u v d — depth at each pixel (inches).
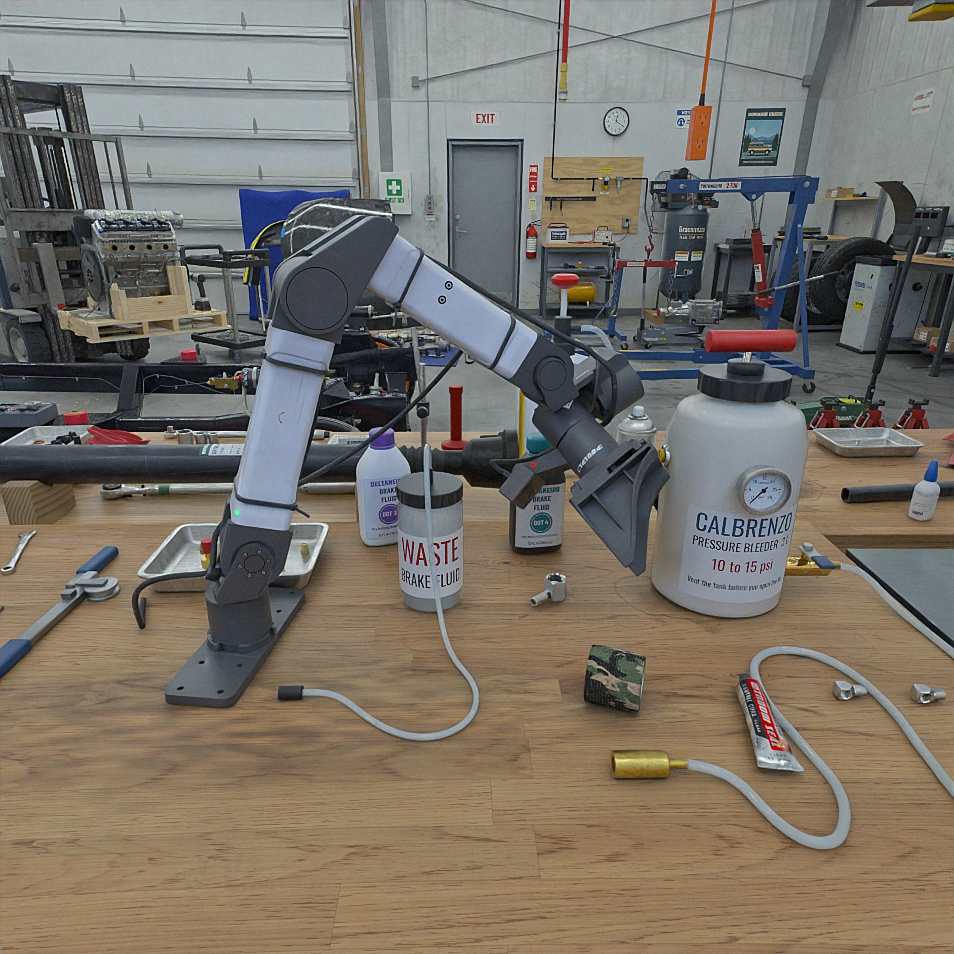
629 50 315.86
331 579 34.72
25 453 43.50
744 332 29.47
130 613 31.89
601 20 311.49
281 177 328.05
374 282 25.06
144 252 192.83
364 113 320.92
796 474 29.55
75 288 224.43
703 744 24.31
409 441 61.16
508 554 37.26
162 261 197.62
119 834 20.91
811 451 59.02
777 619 31.61
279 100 316.72
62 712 25.82
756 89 322.80
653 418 184.71
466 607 32.34
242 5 303.74
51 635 30.33
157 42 308.15
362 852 20.26
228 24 306.32
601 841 20.63
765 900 19.04
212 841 20.64
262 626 28.67
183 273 197.47
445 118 323.55
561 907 18.75
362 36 311.54
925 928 18.48
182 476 43.81
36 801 22.09
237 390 161.05
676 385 218.48
